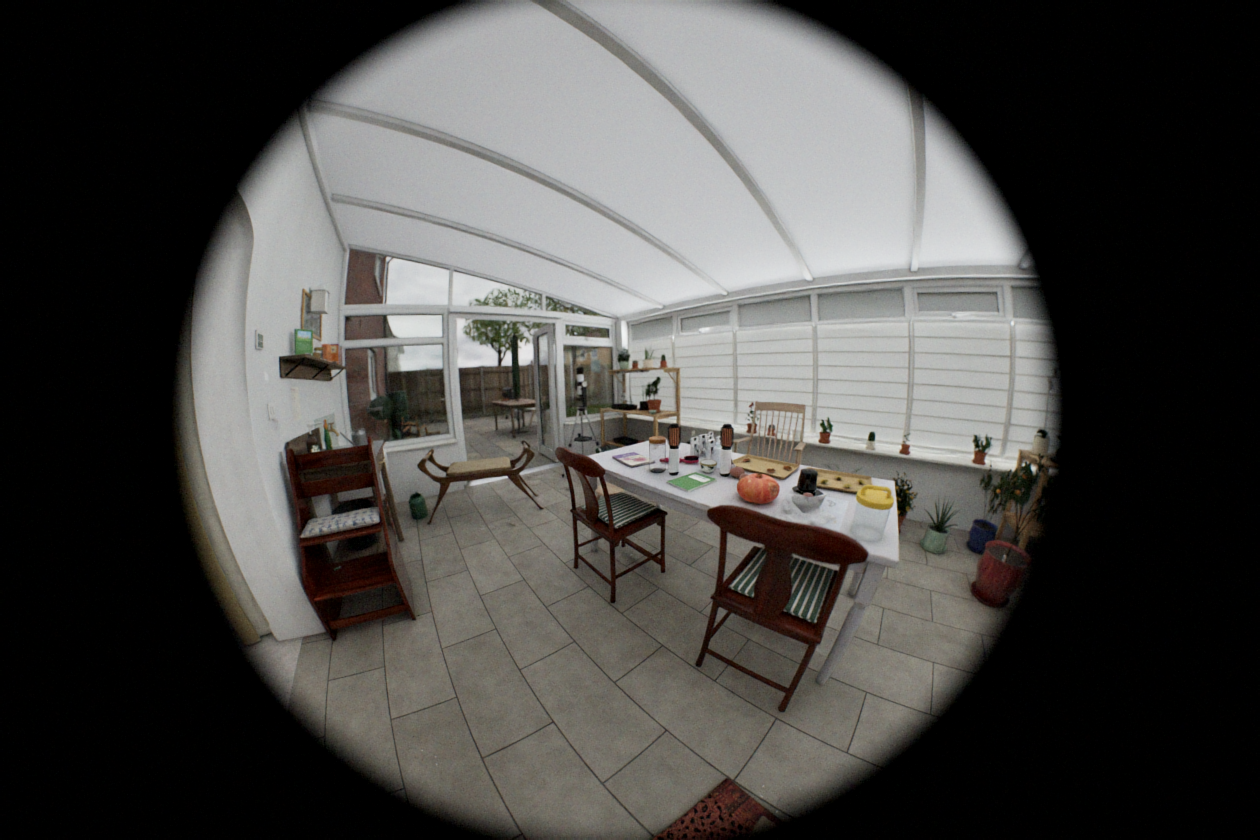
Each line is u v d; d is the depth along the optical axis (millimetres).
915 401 1690
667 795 411
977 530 1017
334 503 1469
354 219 1600
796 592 784
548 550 1900
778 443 2683
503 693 787
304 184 812
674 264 2570
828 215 1371
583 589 1495
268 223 600
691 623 1192
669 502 1297
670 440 1423
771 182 1259
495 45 542
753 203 1493
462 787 377
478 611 1246
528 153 1248
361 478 1201
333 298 1828
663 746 589
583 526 2258
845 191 1111
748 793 370
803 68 515
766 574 739
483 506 2583
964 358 1304
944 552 1149
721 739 584
